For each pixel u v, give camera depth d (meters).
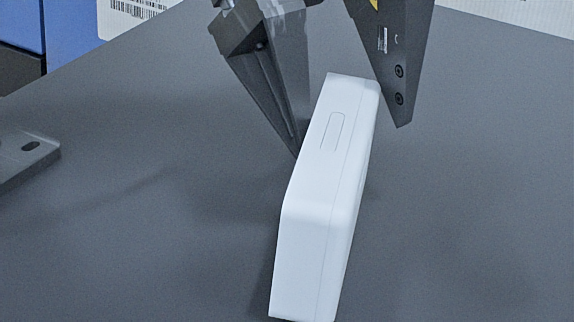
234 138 0.674
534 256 0.581
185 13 0.853
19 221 0.572
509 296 0.546
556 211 0.625
